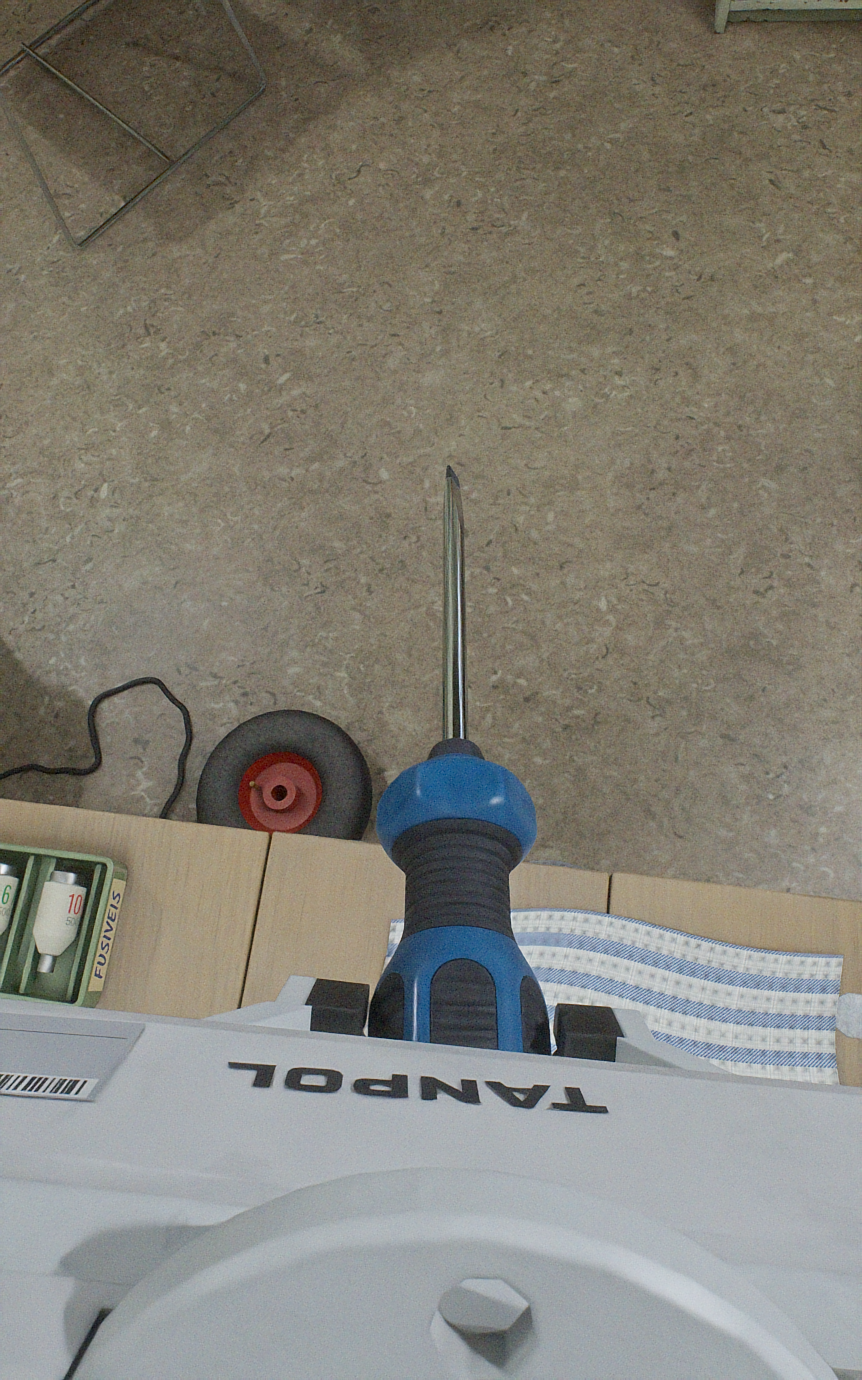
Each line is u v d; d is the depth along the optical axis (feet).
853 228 5.260
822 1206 0.289
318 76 6.089
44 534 5.250
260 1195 0.279
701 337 5.156
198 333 5.560
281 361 5.429
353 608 4.892
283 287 5.593
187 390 5.442
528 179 5.631
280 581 4.990
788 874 4.238
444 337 5.351
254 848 1.609
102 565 5.146
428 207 5.653
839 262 5.202
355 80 6.041
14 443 5.467
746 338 5.121
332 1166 0.289
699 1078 0.376
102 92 6.270
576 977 1.482
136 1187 0.281
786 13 5.734
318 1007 0.503
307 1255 0.190
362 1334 0.190
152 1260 0.250
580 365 5.190
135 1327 0.194
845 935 1.459
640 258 5.363
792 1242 0.271
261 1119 0.314
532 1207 0.197
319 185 5.805
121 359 5.566
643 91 5.738
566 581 4.802
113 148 6.101
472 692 4.676
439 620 4.816
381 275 5.537
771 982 1.445
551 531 4.899
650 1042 0.489
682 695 4.549
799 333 5.093
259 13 6.330
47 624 5.071
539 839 4.414
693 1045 1.432
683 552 4.778
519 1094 0.348
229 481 5.219
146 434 5.380
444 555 0.806
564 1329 0.188
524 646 4.719
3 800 1.691
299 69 6.127
